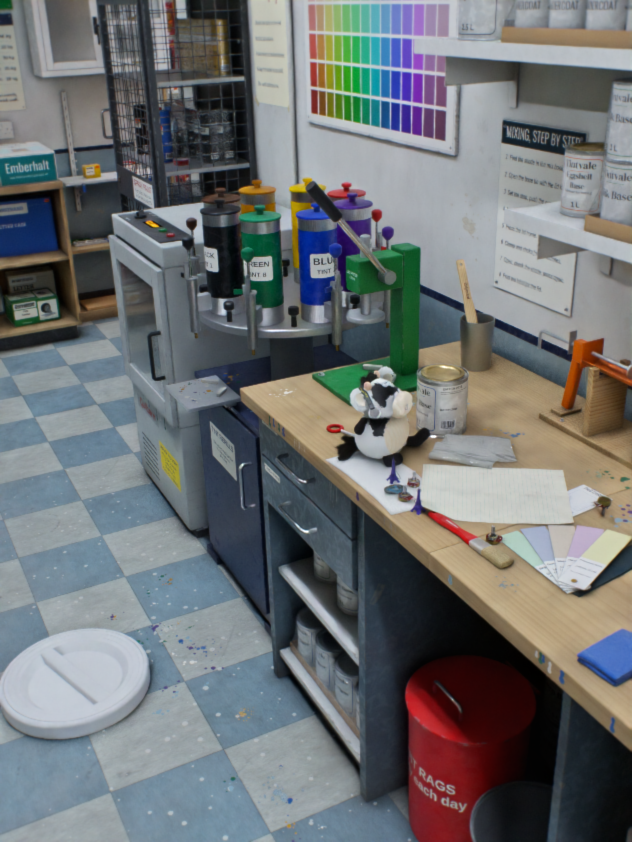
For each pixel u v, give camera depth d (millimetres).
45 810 2254
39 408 4466
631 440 1942
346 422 2096
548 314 2264
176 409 3147
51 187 4945
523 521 1687
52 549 3320
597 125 1985
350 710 2360
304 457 2018
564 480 1820
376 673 2095
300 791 2285
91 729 2478
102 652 2758
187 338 3063
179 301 3002
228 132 3625
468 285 2351
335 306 2435
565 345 2232
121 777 2342
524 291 2321
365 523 1915
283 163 3427
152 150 3471
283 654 2604
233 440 2727
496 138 2296
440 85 2436
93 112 5443
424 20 2437
